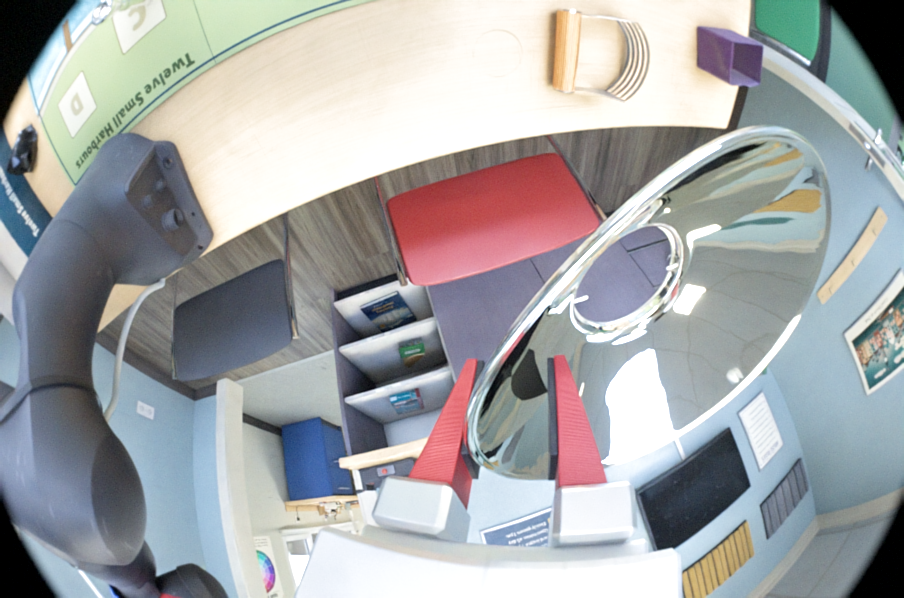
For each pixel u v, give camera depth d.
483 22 0.210
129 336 1.178
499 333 1.215
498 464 0.077
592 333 0.102
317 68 0.211
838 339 0.667
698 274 0.084
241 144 0.242
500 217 0.508
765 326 0.072
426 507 0.052
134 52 0.085
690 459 1.143
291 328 0.512
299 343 1.803
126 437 1.009
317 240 1.240
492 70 0.260
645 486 1.139
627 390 0.106
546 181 0.517
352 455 1.049
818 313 0.825
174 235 0.242
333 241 1.274
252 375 1.944
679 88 0.290
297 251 1.248
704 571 0.782
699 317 0.092
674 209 0.063
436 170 1.139
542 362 0.088
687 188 0.050
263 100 0.215
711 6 0.148
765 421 1.127
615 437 0.105
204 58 0.145
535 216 0.502
